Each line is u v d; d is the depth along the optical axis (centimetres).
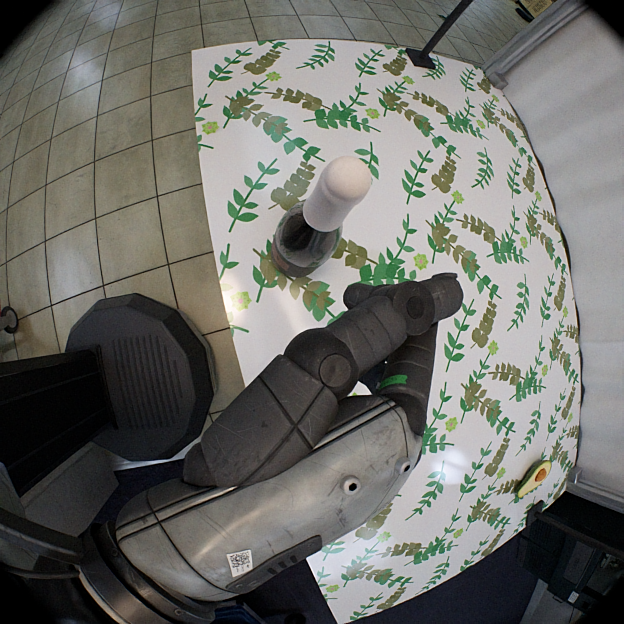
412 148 48.6
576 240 55.4
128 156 104.9
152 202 107.5
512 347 51.7
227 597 7.6
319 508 8.1
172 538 6.7
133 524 6.9
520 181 55.1
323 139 44.9
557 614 109.7
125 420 78.9
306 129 44.3
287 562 8.7
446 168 50.0
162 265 108.0
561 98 42.7
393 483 10.0
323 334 10.5
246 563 7.0
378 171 46.7
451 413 47.9
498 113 55.7
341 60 46.7
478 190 51.5
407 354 12.4
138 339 81.4
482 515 49.6
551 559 106.4
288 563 8.9
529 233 54.6
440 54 147.8
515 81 51.8
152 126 107.4
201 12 112.4
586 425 56.3
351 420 9.7
